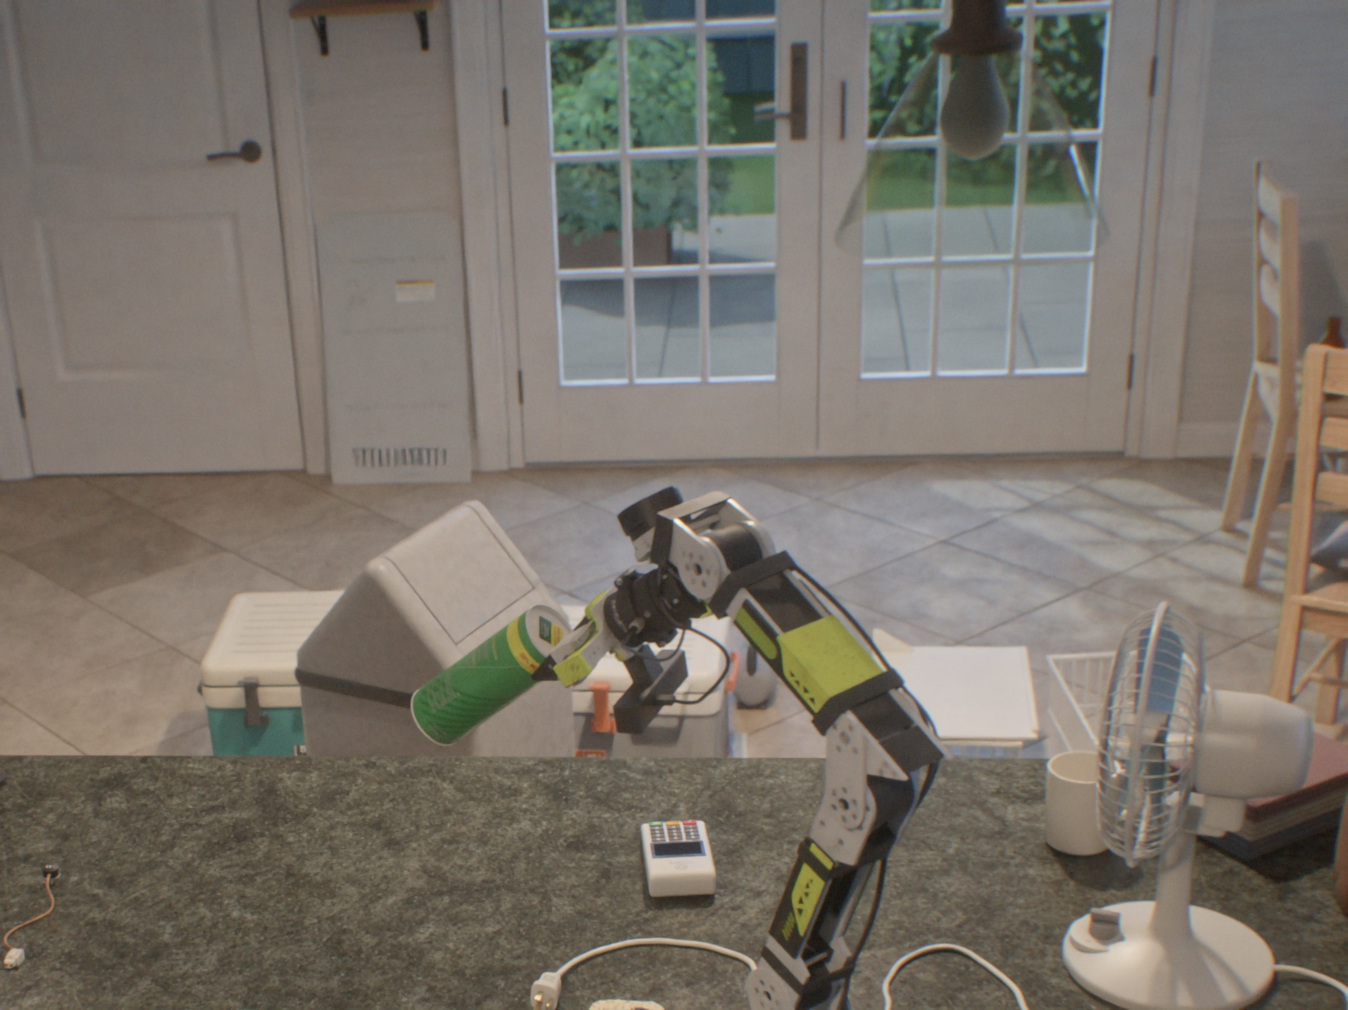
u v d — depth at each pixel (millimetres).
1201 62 5685
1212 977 2232
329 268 6283
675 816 2665
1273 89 5709
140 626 5644
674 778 2753
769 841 2594
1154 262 5957
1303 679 4421
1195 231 5902
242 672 4438
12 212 6370
